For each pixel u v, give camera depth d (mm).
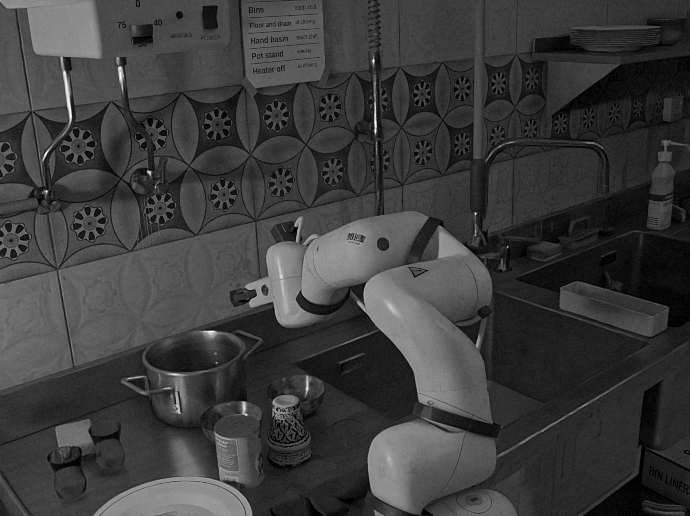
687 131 2885
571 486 1632
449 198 2108
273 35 1627
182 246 1611
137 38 1055
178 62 1512
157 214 1558
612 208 2605
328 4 1709
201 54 1540
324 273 1082
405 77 1905
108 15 1025
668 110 2722
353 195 1883
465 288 953
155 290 1594
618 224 2612
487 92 2111
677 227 2552
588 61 2048
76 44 1070
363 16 1779
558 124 2351
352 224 1027
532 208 2361
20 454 1391
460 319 977
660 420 1886
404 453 861
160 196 1553
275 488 1267
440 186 2074
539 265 2251
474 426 887
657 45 2308
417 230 1035
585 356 1885
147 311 1593
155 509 1190
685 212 2582
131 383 1424
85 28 1033
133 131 1485
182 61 1517
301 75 1696
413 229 1033
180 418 1453
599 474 1703
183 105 1540
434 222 1041
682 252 2432
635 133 2649
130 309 1567
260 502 1233
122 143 1476
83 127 1420
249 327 1735
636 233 2534
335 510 1169
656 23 2265
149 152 1445
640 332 1764
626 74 2532
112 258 1516
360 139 1840
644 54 2040
